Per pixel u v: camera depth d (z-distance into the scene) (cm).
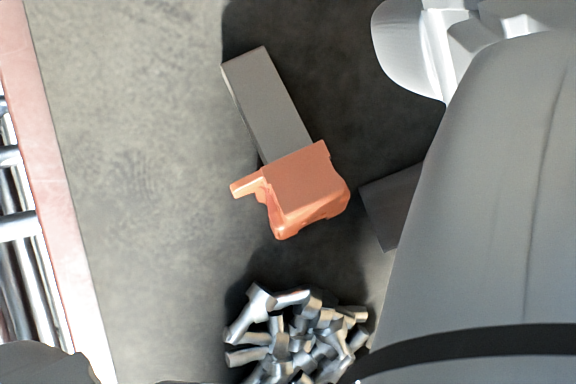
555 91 9.4
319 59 32.2
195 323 35.5
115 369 35.4
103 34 29.8
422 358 6.6
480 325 7.4
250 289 34.6
